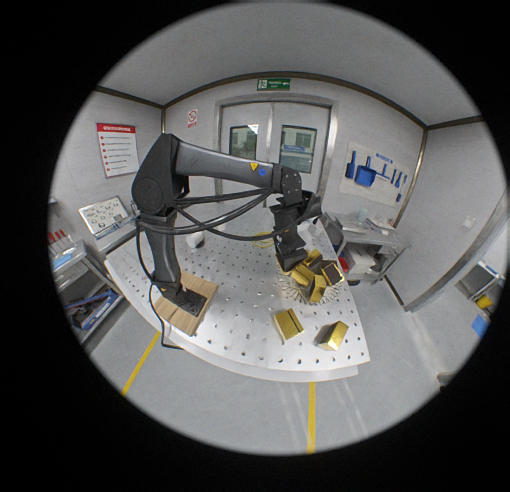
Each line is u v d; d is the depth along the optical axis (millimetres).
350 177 993
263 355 171
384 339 489
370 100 516
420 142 547
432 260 537
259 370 135
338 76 418
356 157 898
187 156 104
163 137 70
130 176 612
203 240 559
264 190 177
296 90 620
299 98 666
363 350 156
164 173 91
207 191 1311
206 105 708
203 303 254
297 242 288
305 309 303
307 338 217
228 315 257
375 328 617
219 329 212
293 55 287
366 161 893
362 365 355
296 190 210
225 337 196
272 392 263
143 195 88
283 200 245
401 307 725
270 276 418
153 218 112
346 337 205
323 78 489
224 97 672
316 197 261
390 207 1099
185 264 388
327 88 557
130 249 334
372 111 582
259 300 322
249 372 127
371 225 1010
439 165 417
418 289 612
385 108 510
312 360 159
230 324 233
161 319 152
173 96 503
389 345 419
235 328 226
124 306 367
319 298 299
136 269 262
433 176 525
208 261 435
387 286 1056
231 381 293
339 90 543
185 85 425
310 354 175
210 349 155
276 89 619
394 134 638
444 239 432
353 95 539
